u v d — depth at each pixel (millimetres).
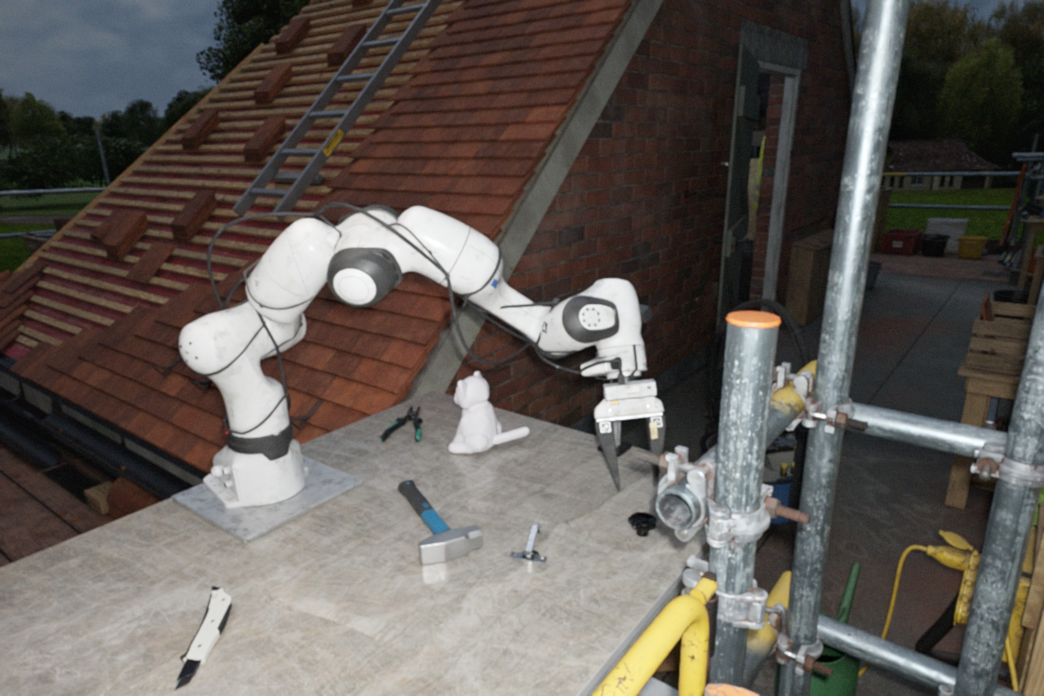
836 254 933
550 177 2747
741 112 3332
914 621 2225
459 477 1431
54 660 949
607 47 2898
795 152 5269
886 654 1172
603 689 535
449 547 1138
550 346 1250
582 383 3288
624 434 3655
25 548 2721
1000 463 945
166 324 3215
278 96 4317
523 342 2841
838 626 1226
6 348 3982
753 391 657
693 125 3771
